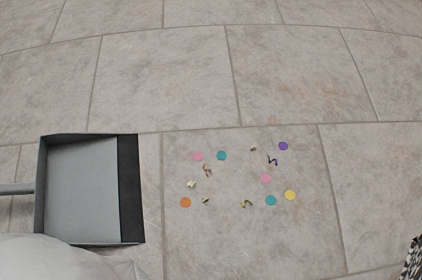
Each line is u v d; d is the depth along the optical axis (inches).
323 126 28.97
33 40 35.63
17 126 29.72
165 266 23.77
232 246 24.34
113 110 30.14
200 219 25.36
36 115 30.23
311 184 26.45
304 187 26.35
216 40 34.07
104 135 28.30
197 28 35.04
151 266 23.72
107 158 27.67
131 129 29.14
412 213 24.85
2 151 28.45
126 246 24.42
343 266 23.23
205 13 36.30
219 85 31.18
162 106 30.19
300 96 30.52
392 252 23.42
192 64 32.49
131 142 28.39
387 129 28.80
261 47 33.53
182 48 33.59
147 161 27.68
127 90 31.17
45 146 27.76
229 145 28.22
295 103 30.15
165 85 31.31
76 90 31.43
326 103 30.15
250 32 34.65
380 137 28.39
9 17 38.75
